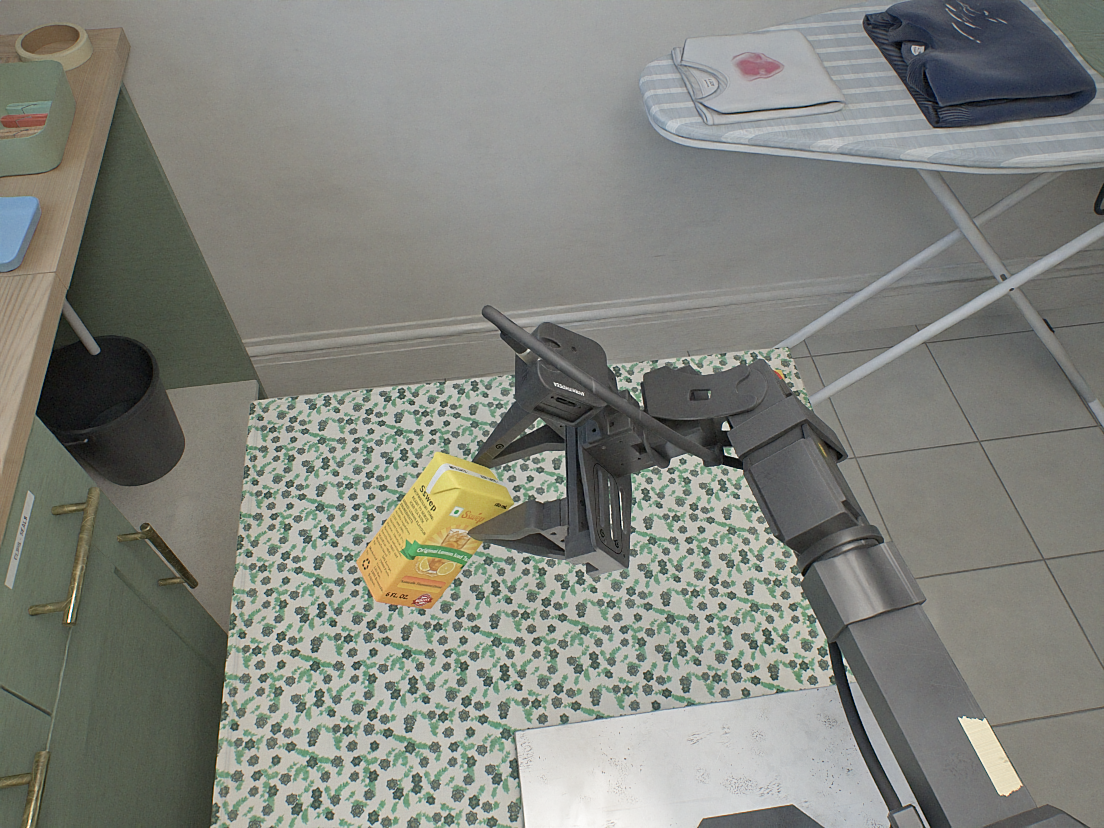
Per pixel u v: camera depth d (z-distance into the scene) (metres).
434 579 0.569
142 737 1.009
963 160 1.055
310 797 0.765
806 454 0.411
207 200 1.469
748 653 0.853
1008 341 2.060
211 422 1.738
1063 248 1.411
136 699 1.005
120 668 0.973
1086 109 1.111
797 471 0.411
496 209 1.591
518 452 0.582
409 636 0.856
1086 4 1.271
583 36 1.330
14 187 0.974
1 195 0.966
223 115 1.342
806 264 1.863
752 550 0.922
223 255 1.575
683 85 1.126
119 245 1.458
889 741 0.383
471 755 0.789
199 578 1.532
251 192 1.470
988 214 1.529
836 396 1.949
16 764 0.734
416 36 1.286
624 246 1.726
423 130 1.424
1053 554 1.717
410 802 0.764
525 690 0.826
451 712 0.812
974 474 1.828
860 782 0.769
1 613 0.739
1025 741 1.496
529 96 1.403
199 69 1.273
